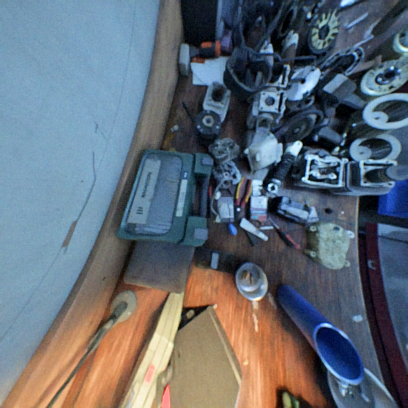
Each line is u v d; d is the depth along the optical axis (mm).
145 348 273
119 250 319
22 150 151
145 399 230
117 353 333
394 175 311
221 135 418
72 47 180
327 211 382
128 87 260
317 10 419
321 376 334
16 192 154
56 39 168
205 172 293
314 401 329
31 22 155
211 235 371
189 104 432
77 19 186
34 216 170
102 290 304
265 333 340
